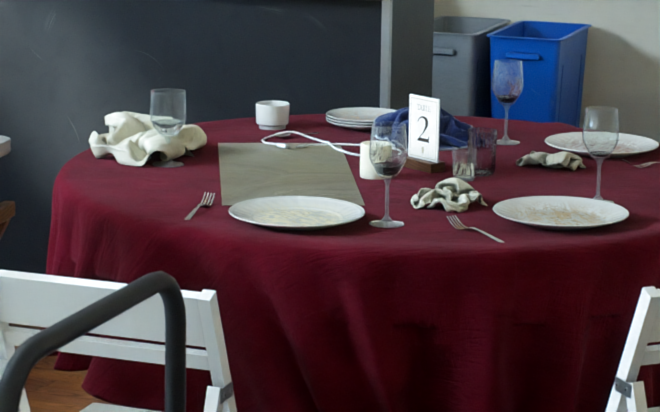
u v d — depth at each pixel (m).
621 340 3.684
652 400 3.718
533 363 3.621
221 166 4.306
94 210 3.861
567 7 7.133
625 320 3.677
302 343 3.562
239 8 5.368
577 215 3.840
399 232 3.701
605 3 7.080
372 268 3.529
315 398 3.576
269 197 3.881
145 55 5.496
